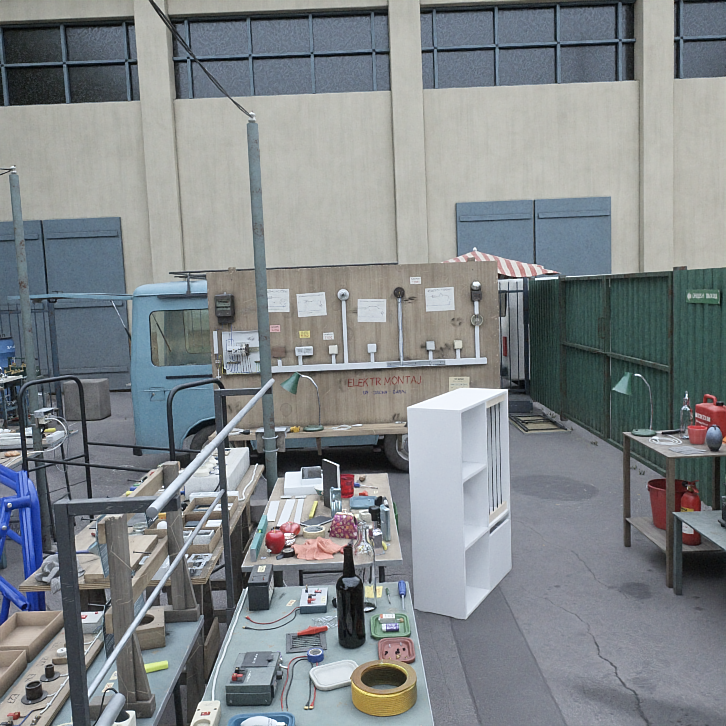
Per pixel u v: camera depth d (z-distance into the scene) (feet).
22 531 8.745
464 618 12.277
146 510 3.102
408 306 16.761
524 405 31.666
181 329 25.946
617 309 23.071
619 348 23.135
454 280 16.709
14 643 6.908
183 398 21.773
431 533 12.423
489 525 13.285
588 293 25.798
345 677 6.062
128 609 5.517
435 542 12.402
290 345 16.829
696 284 17.339
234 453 11.898
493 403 13.463
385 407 16.998
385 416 17.019
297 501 10.924
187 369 21.696
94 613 7.091
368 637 6.759
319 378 16.914
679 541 12.800
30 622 7.262
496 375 16.943
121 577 5.487
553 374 30.362
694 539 13.482
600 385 25.107
